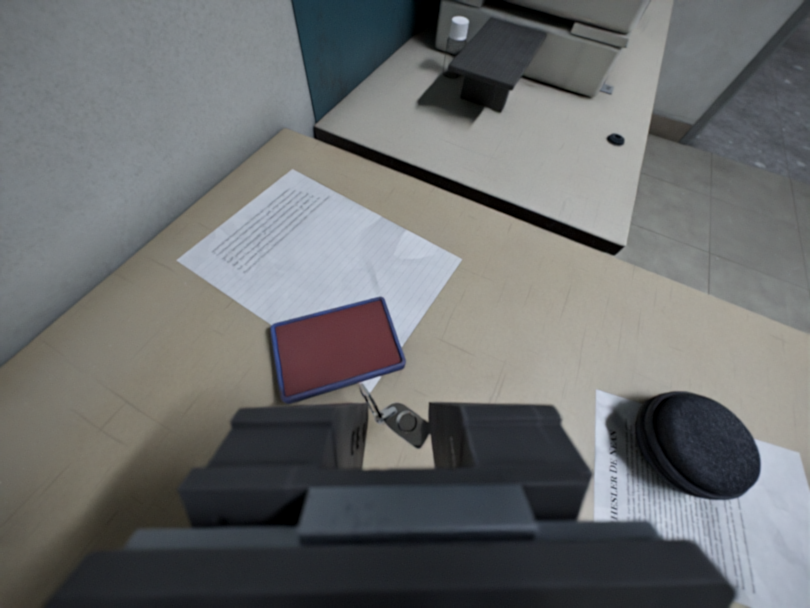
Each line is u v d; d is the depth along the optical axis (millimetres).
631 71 645
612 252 435
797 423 288
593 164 495
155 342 288
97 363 276
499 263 354
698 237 1423
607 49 517
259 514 61
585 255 367
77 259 291
